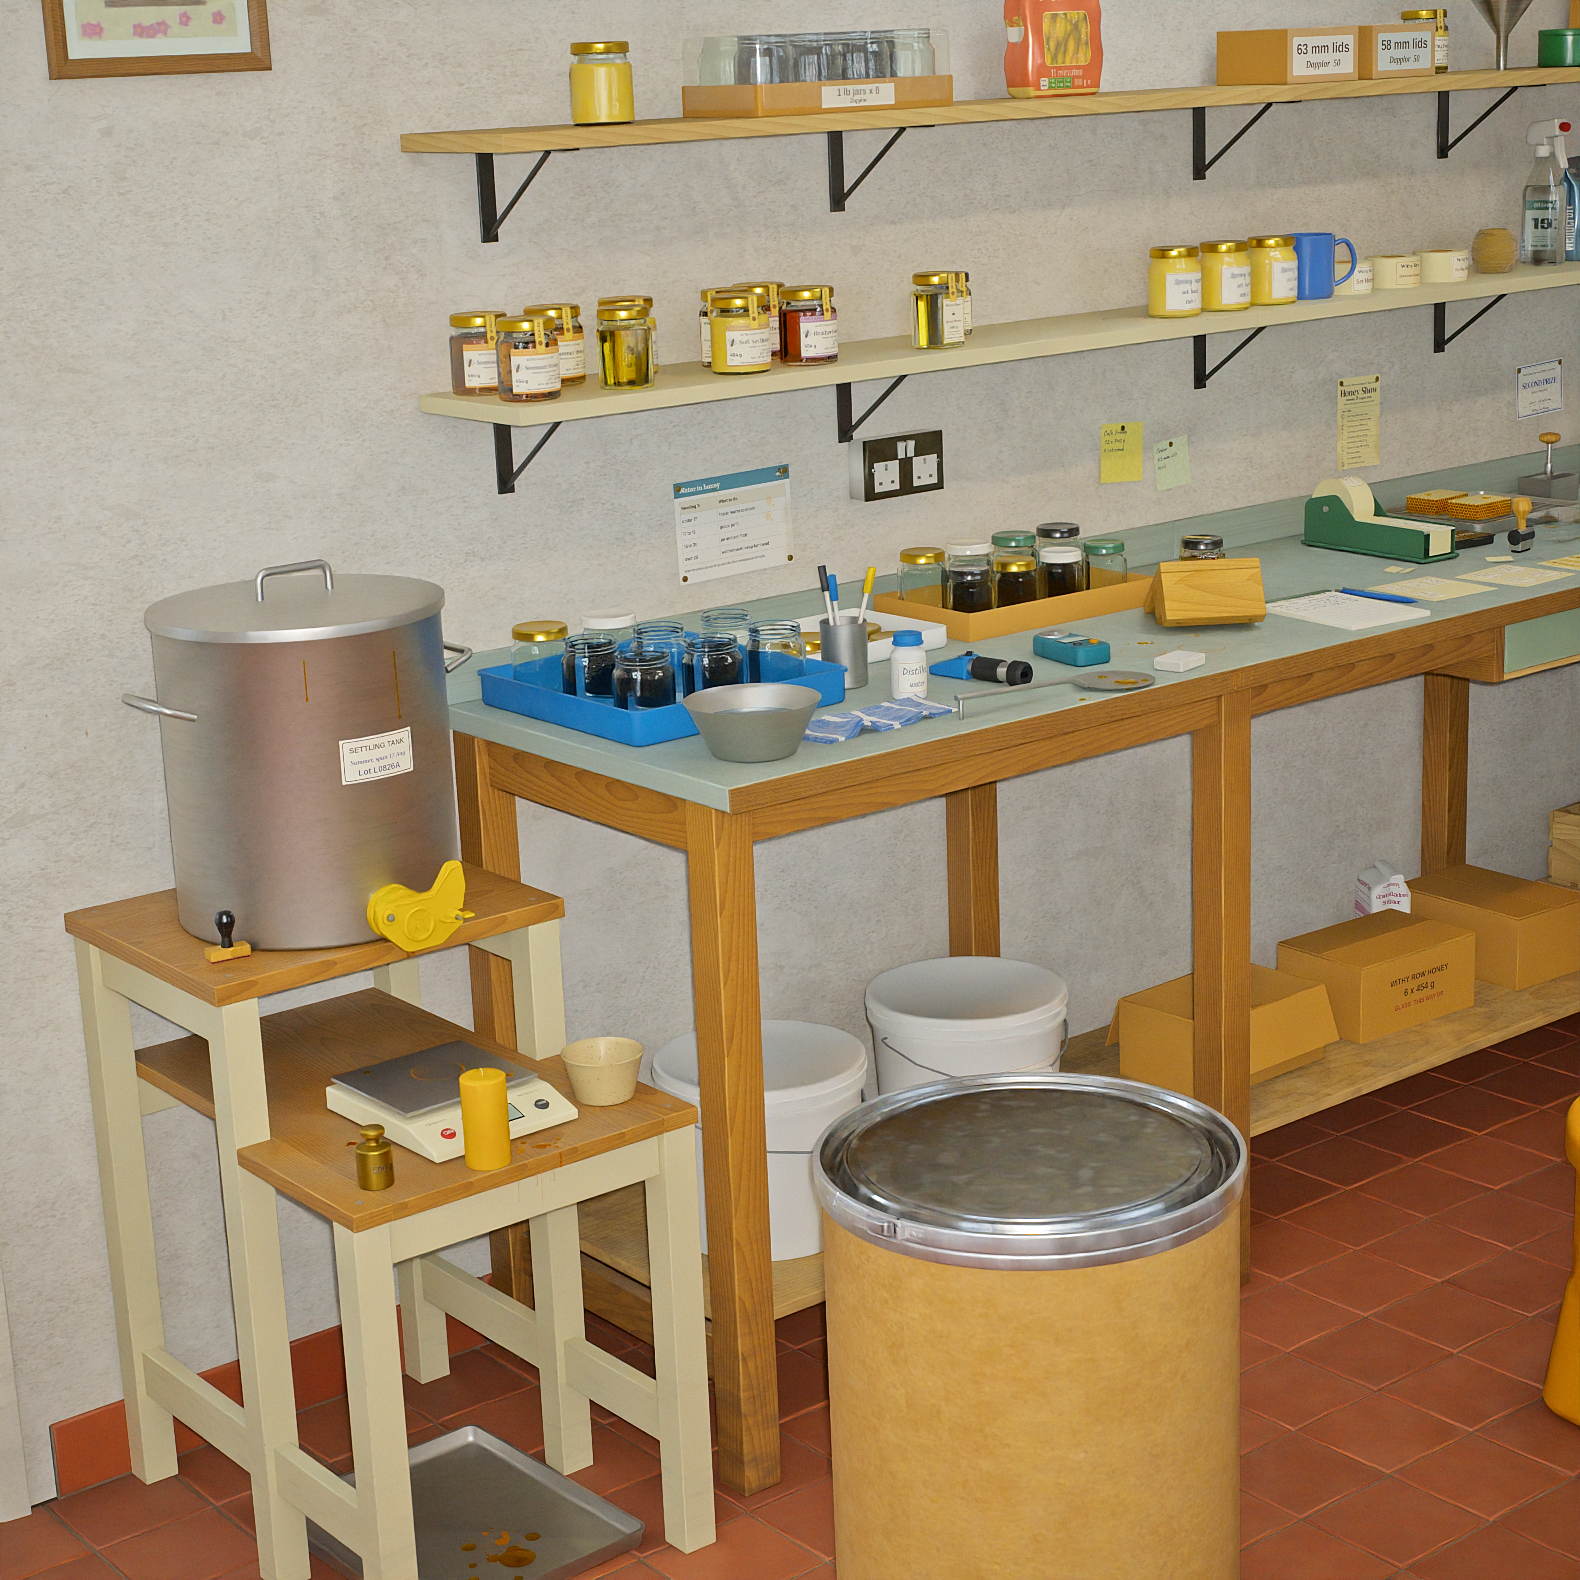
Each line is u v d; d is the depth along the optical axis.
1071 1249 2.568
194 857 3.211
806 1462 3.520
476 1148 3.035
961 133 4.039
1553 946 4.546
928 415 4.094
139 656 3.382
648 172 3.718
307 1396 3.706
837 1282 2.728
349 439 3.509
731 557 3.910
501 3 3.536
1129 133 4.244
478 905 3.336
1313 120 4.488
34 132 3.189
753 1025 3.315
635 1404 3.364
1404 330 4.715
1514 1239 4.077
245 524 3.439
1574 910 4.562
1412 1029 4.360
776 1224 3.607
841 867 4.141
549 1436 3.521
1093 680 3.629
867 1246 2.660
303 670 3.108
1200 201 4.362
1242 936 3.832
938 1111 2.876
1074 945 4.476
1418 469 4.800
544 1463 3.545
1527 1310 3.852
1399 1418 3.570
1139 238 4.295
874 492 4.000
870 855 4.172
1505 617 4.012
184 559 3.397
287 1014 3.565
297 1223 3.662
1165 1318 2.627
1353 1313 3.864
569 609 3.760
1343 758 4.811
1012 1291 2.588
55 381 3.256
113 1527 3.433
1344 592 4.110
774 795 3.226
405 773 3.196
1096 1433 2.626
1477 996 4.495
